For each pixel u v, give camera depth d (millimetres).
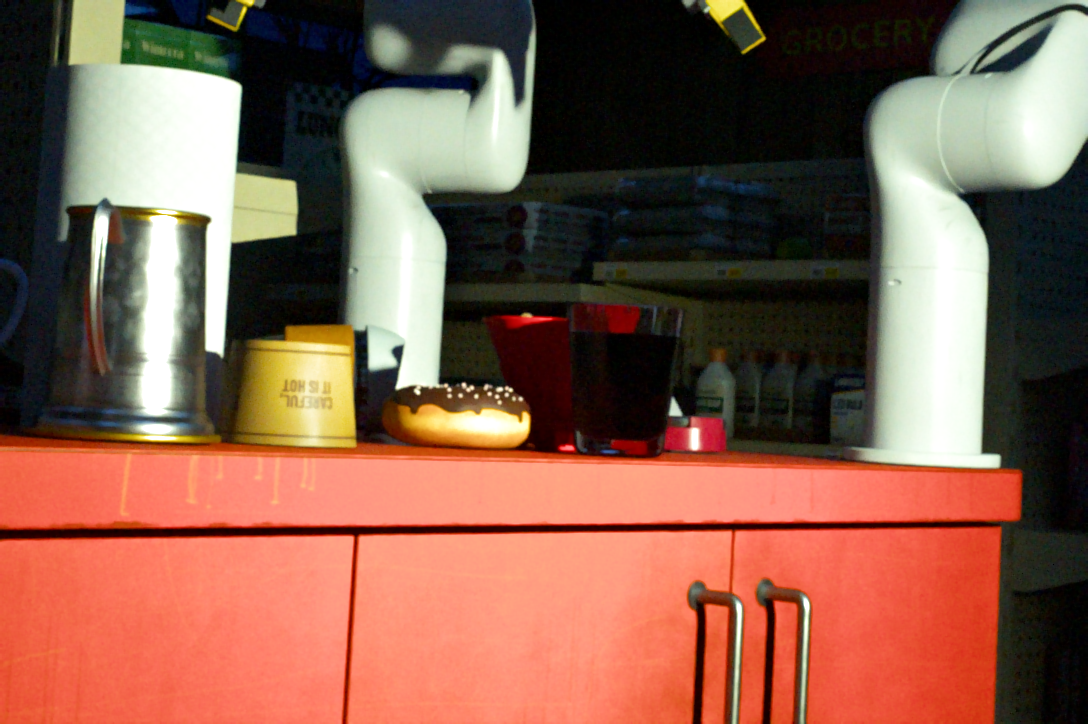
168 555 1119
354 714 1211
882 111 1711
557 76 7519
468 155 1890
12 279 1846
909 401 1667
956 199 1717
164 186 1324
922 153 1684
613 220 3811
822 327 3820
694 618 1431
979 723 1684
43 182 1343
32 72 1857
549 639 1328
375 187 1902
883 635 1590
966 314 1678
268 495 1142
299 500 1158
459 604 1272
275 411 1274
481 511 1258
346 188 1922
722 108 7021
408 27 1915
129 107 1321
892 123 1699
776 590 1475
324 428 1283
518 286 3908
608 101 7376
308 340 1640
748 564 1474
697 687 1432
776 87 6874
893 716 1598
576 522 1318
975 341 1684
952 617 1658
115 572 1095
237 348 1297
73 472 1053
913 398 1666
